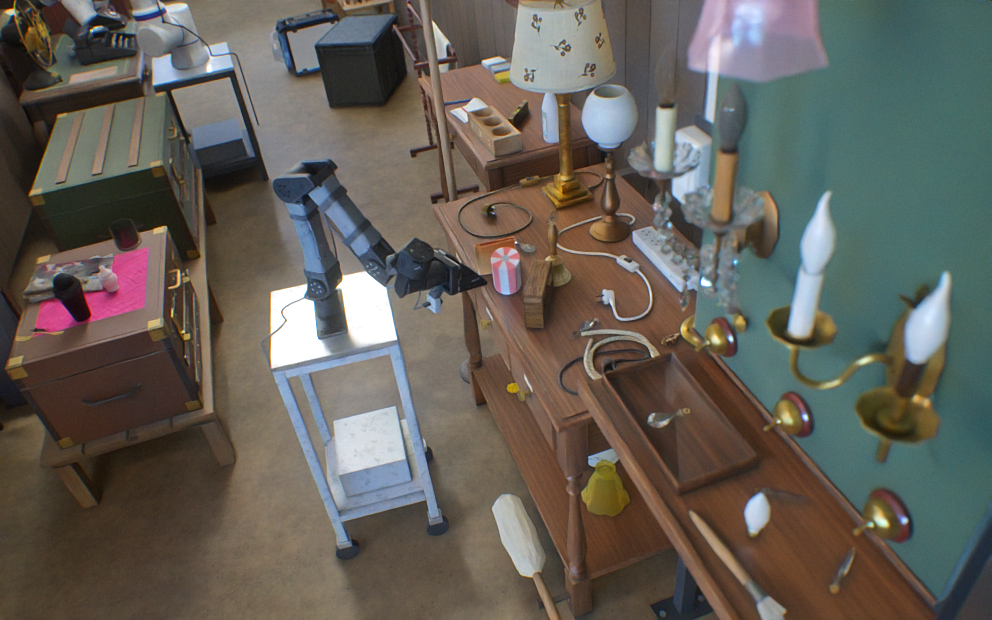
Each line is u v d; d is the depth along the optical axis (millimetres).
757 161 1038
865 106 815
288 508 2382
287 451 2576
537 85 1842
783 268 1050
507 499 2156
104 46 3703
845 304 942
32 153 3995
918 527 923
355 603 2096
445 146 2207
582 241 1978
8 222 3422
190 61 3852
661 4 1979
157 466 2579
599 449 1625
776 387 1156
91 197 2807
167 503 2445
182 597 2163
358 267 3430
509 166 2489
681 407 1281
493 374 2528
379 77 4789
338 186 1581
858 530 956
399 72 5170
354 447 2128
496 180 2488
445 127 2172
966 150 706
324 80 4835
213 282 3450
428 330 3021
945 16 687
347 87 4840
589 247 1952
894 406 743
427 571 2154
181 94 5449
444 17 4304
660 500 1130
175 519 2390
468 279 1689
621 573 2089
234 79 3839
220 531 2336
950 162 728
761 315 1140
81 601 2183
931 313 657
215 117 5032
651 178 2328
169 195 2901
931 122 736
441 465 2461
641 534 1984
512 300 1806
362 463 2078
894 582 1002
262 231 3773
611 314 1728
